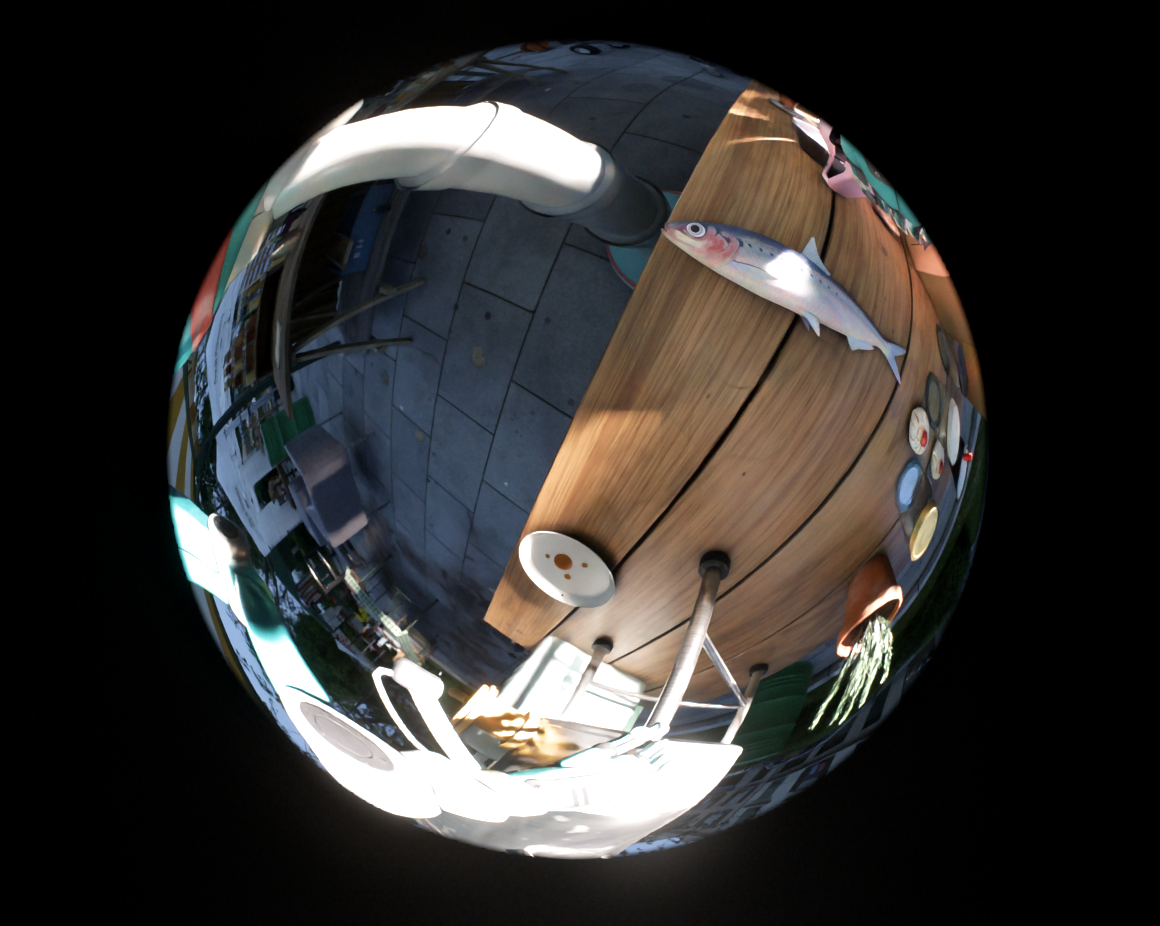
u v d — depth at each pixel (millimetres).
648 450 298
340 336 1612
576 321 1109
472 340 1341
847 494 216
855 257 122
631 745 99
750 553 292
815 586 265
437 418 1658
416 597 3365
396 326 1530
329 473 1724
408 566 2925
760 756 584
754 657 351
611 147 707
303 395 2895
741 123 80
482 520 1852
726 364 234
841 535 231
